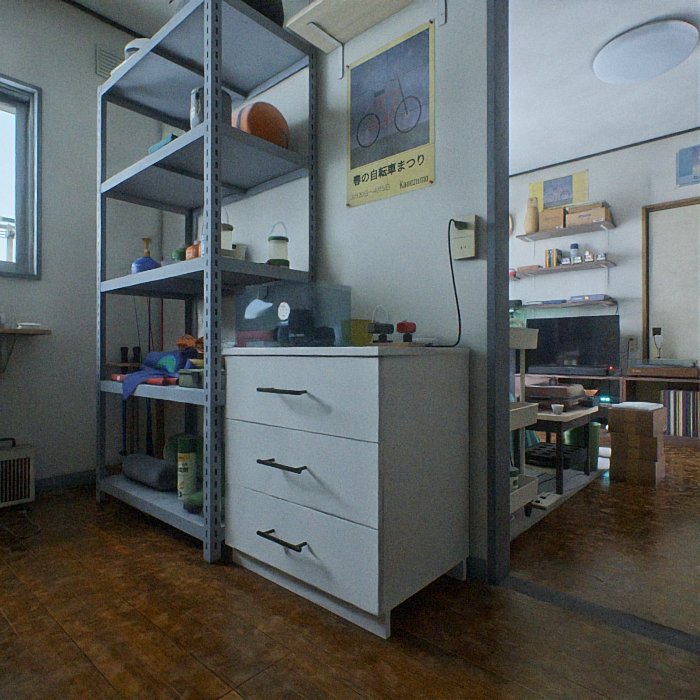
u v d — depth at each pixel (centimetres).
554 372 382.5
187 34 168.0
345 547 110.2
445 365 125.3
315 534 116.9
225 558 147.0
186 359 196.1
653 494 213.1
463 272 137.4
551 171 426.1
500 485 132.0
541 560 145.6
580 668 95.9
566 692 89.2
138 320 250.9
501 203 133.3
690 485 227.4
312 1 158.9
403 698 87.6
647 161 376.4
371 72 160.7
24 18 212.8
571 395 222.9
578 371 370.6
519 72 285.1
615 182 391.6
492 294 130.5
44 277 218.3
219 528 145.5
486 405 132.5
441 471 123.6
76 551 152.1
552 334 401.7
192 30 165.9
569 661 98.1
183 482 172.1
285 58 181.7
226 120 156.9
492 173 130.6
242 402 137.5
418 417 115.5
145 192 209.9
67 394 225.2
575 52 266.1
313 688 90.2
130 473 194.6
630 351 383.8
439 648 102.4
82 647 102.7
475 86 135.1
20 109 218.3
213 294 144.3
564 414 211.9
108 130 239.8
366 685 91.0
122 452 236.6
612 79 278.5
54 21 221.7
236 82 197.9
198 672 94.7
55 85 221.9
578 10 233.4
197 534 148.3
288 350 123.0
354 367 108.6
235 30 165.9
